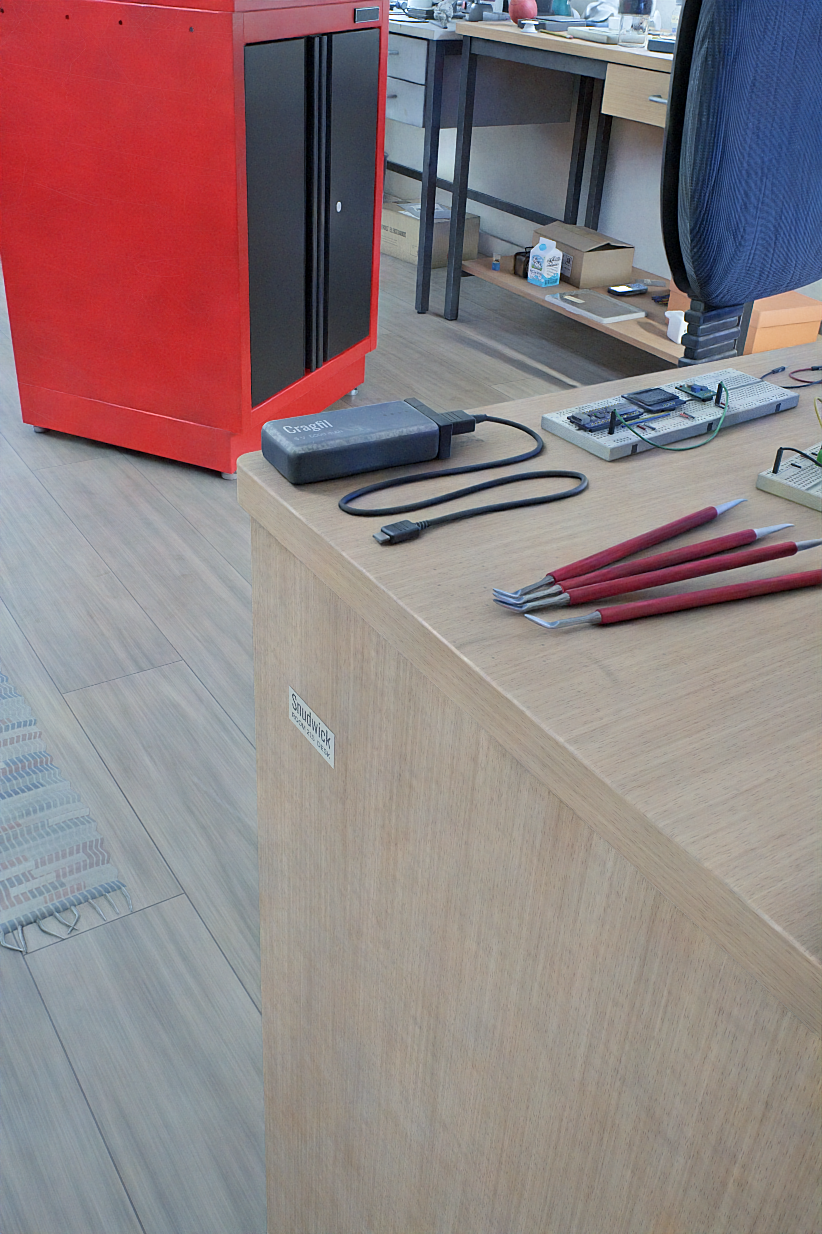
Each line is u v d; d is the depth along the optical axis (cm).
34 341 231.1
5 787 146.6
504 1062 50.9
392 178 430.5
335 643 55.1
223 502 220.4
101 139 202.9
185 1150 105.7
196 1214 100.6
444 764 48.7
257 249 208.3
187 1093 110.8
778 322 254.0
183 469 232.3
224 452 224.3
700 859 35.7
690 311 142.1
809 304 257.4
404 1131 63.3
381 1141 66.8
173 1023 117.6
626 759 39.8
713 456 63.1
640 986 40.4
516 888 46.1
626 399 66.8
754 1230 38.3
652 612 47.8
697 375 74.5
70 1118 107.9
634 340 269.0
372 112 236.2
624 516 56.2
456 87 305.3
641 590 50.0
